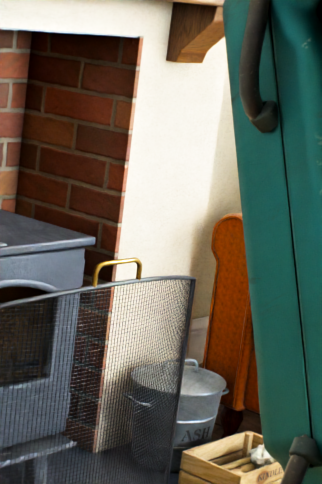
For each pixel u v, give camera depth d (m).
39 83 2.744
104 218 2.649
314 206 0.346
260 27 0.357
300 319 0.352
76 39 2.649
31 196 2.803
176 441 2.663
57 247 2.353
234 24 0.378
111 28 2.456
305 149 0.349
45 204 2.773
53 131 2.729
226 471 2.491
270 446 0.367
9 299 2.556
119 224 2.625
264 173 0.366
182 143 2.714
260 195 0.368
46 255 2.345
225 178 3.434
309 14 0.356
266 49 0.364
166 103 2.639
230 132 3.396
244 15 0.374
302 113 0.350
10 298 2.554
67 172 2.713
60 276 2.389
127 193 2.621
